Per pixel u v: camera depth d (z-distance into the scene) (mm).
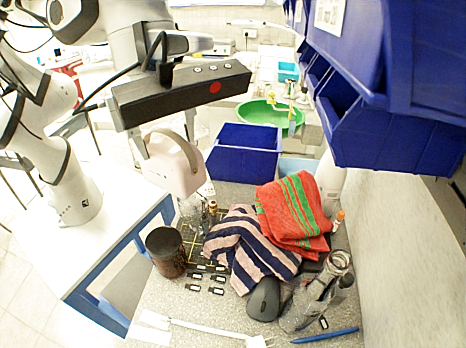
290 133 807
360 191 492
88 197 556
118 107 145
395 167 195
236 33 2292
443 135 163
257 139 715
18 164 965
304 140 904
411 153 182
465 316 147
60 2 176
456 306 163
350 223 525
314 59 343
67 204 509
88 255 482
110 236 533
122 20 195
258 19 2158
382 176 395
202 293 410
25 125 339
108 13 195
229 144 742
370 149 189
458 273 175
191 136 337
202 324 362
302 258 461
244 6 2083
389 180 367
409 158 186
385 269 332
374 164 198
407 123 165
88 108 238
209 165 638
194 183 331
